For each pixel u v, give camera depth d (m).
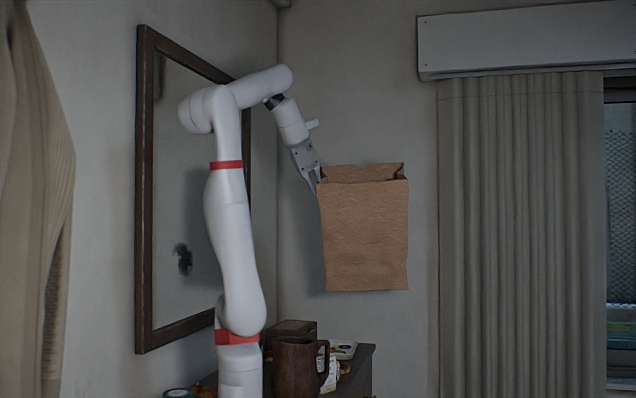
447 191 2.085
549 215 1.960
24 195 0.836
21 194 0.833
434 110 2.215
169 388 1.464
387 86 2.269
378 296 2.260
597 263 1.930
